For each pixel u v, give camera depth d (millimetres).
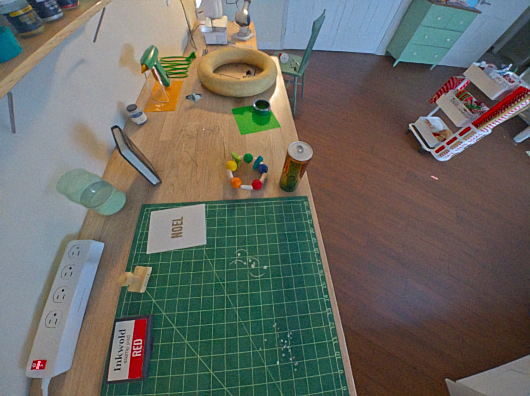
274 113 621
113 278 346
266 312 333
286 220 426
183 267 363
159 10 802
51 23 262
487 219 1478
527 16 2978
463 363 975
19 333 255
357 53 2920
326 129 1909
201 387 274
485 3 2100
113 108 512
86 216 405
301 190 473
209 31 1134
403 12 2425
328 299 349
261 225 417
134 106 522
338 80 2430
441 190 1602
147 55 515
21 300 265
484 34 2504
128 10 573
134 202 430
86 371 273
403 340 1030
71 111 378
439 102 1595
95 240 380
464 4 2066
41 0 237
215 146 532
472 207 1530
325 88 2306
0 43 185
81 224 395
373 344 1016
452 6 2026
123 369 265
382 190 1562
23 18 215
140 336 289
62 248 347
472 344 1024
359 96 2266
